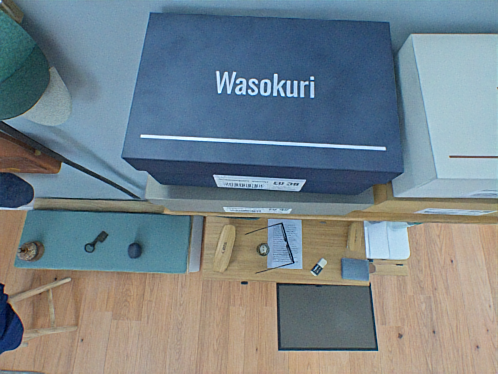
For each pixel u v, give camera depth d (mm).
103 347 1722
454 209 477
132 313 1774
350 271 976
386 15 373
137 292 1808
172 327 1750
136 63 480
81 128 727
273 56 339
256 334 1735
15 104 395
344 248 1018
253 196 415
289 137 309
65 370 1689
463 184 335
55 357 1709
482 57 359
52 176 1166
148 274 1839
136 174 1099
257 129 312
